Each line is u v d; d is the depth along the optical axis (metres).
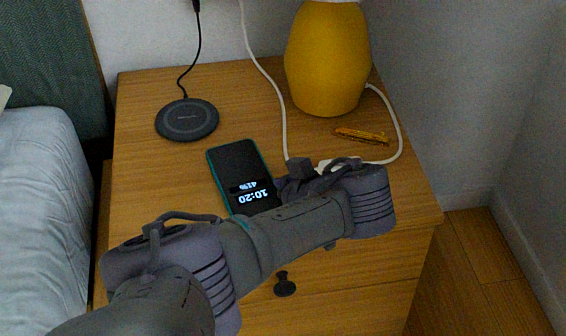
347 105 0.858
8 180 0.747
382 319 0.929
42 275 0.665
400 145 0.824
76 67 0.872
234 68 0.961
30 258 0.670
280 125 0.863
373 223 0.526
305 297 0.837
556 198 1.149
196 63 0.992
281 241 0.459
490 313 1.227
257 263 0.432
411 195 0.765
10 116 0.835
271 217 0.472
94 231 0.958
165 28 0.932
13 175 0.753
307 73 0.810
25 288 0.642
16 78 0.863
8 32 0.806
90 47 0.875
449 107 1.173
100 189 1.041
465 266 1.309
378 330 0.955
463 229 1.382
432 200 0.759
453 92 1.144
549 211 1.180
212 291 0.374
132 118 0.876
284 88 0.924
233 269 0.420
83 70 0.877
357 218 0.526
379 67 1.066
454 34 1.040
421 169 0.798
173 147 0.831
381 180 0.527
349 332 0.943
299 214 0.482
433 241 1.358
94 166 1.087
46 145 0.799
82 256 0.822
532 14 1.036
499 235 1.369
